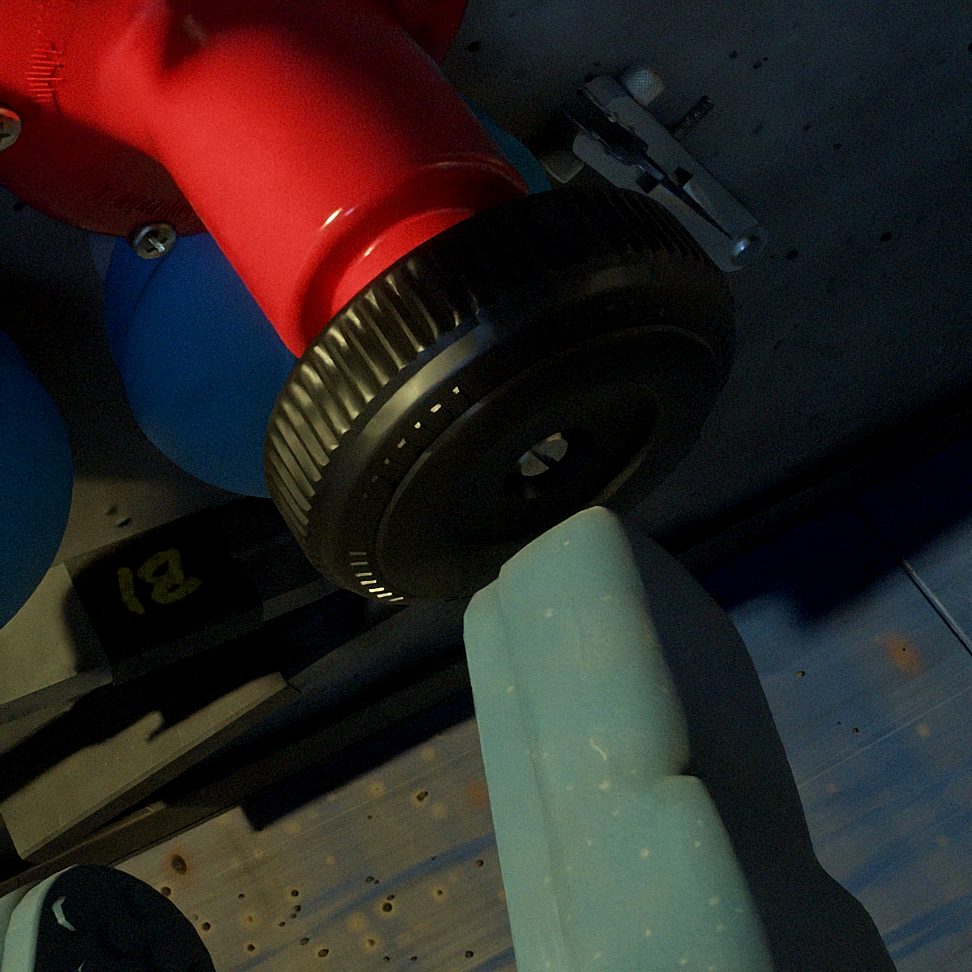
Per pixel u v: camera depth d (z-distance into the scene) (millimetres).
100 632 335
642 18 304
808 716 519
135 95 177
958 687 529
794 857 70
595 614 76
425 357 133
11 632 332
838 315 466
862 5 341
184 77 168
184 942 105
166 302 233
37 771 393
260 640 393
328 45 163
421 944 465
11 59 172
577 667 74
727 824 65
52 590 341
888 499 574
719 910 60
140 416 253
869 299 469
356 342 135
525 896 68
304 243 155
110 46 174
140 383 245
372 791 494
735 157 364
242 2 167
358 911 470
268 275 160
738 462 515
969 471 585
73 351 291
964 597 551
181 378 239
